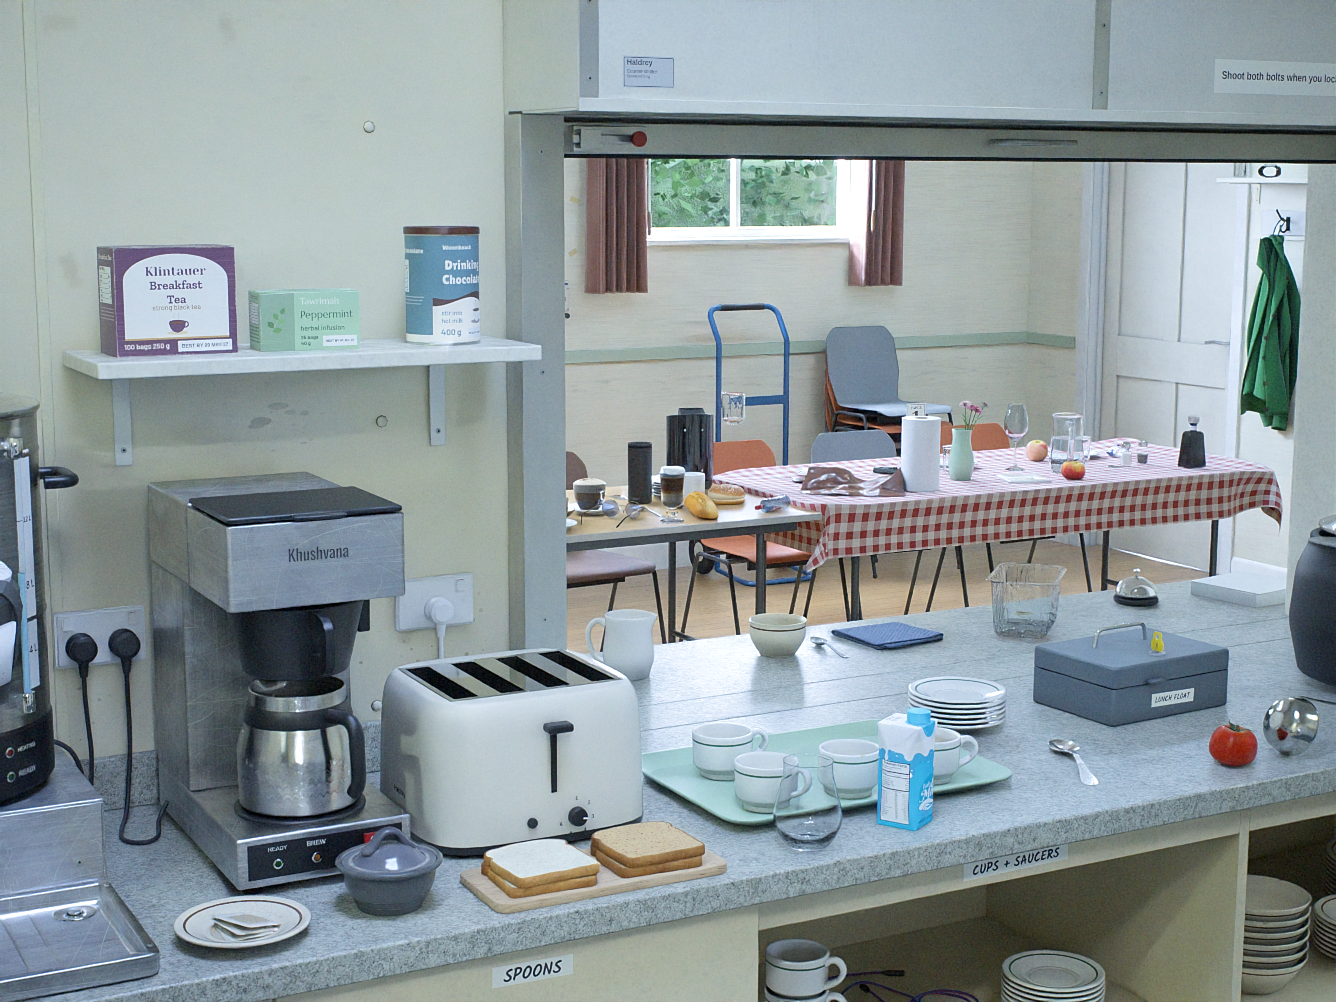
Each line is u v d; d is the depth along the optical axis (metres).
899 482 6.387
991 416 9.610
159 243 2.542
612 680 2.508
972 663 3.395
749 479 6.620
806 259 8.992
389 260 2.691
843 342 8.987
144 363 2.355
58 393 2.509
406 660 2.785
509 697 2.428
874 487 6.356
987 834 2.522
